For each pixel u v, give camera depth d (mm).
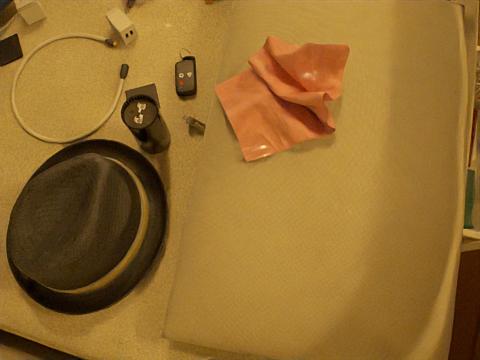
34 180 528
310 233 520
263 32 593
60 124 679
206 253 533
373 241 511
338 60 530
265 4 611
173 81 695
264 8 609
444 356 525
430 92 565
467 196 1184
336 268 510
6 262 624
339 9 593
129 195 578
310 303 512
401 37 587
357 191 526
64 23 724
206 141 593
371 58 574
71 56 708
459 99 583
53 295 610
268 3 610
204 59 703
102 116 681
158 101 680
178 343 596
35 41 717
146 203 628
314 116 548
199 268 535
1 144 671
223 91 577
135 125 565
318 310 511
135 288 600
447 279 526
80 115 682
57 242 522
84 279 561
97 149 661
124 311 607
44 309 607
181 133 673
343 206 523
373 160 536
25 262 518
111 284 614
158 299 611
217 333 528
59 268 510
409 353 517
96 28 720
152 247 627
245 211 532
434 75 572
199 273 534
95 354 597
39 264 511
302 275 514
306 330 516
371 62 572
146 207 625
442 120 562
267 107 544
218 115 585
